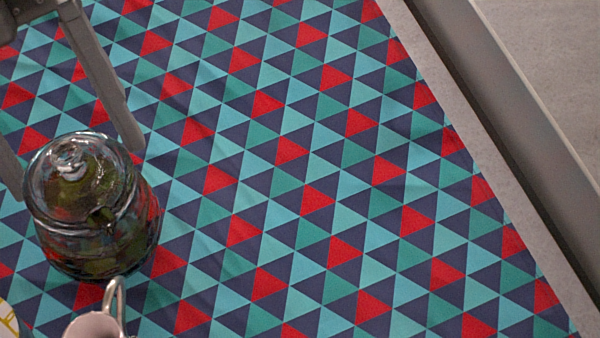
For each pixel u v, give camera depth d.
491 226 0.642
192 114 0.685
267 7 0.729
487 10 0.727
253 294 0.621
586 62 0.704
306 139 0.675
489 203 0.650
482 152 0.669
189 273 0.628
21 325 0.572
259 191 0.656
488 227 0.641
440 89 0.694
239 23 0.722
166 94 0.693
